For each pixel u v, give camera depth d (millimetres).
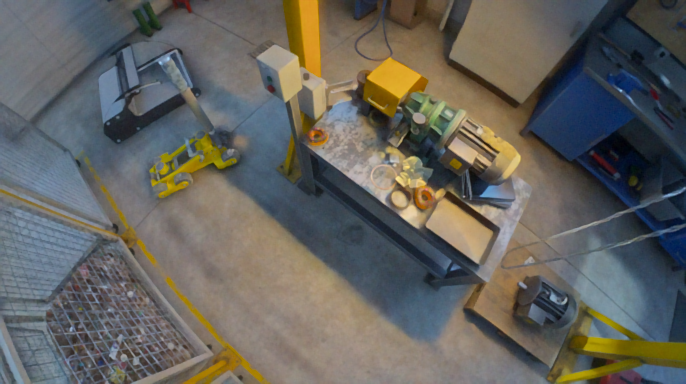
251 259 1609
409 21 2457
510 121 2076
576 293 1395
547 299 1189
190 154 1616
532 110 2142
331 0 2682
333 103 1156
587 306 1463
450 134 966
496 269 1468
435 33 2495
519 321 1345
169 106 1992
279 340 1430
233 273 1572
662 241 1501
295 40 1031
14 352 388
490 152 928
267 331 1448
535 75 1747
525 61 1726
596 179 1885
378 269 1603
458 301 1527
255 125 1990
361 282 1572
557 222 1730
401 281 1576
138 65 2291
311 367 1376
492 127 2041
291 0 854
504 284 1432
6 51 1483
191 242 1636
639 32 1297
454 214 1095
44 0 1532
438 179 1136
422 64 2292
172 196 1755
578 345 1294
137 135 1955
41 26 1644
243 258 1610
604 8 1385
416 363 1388
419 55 2341
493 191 1073
